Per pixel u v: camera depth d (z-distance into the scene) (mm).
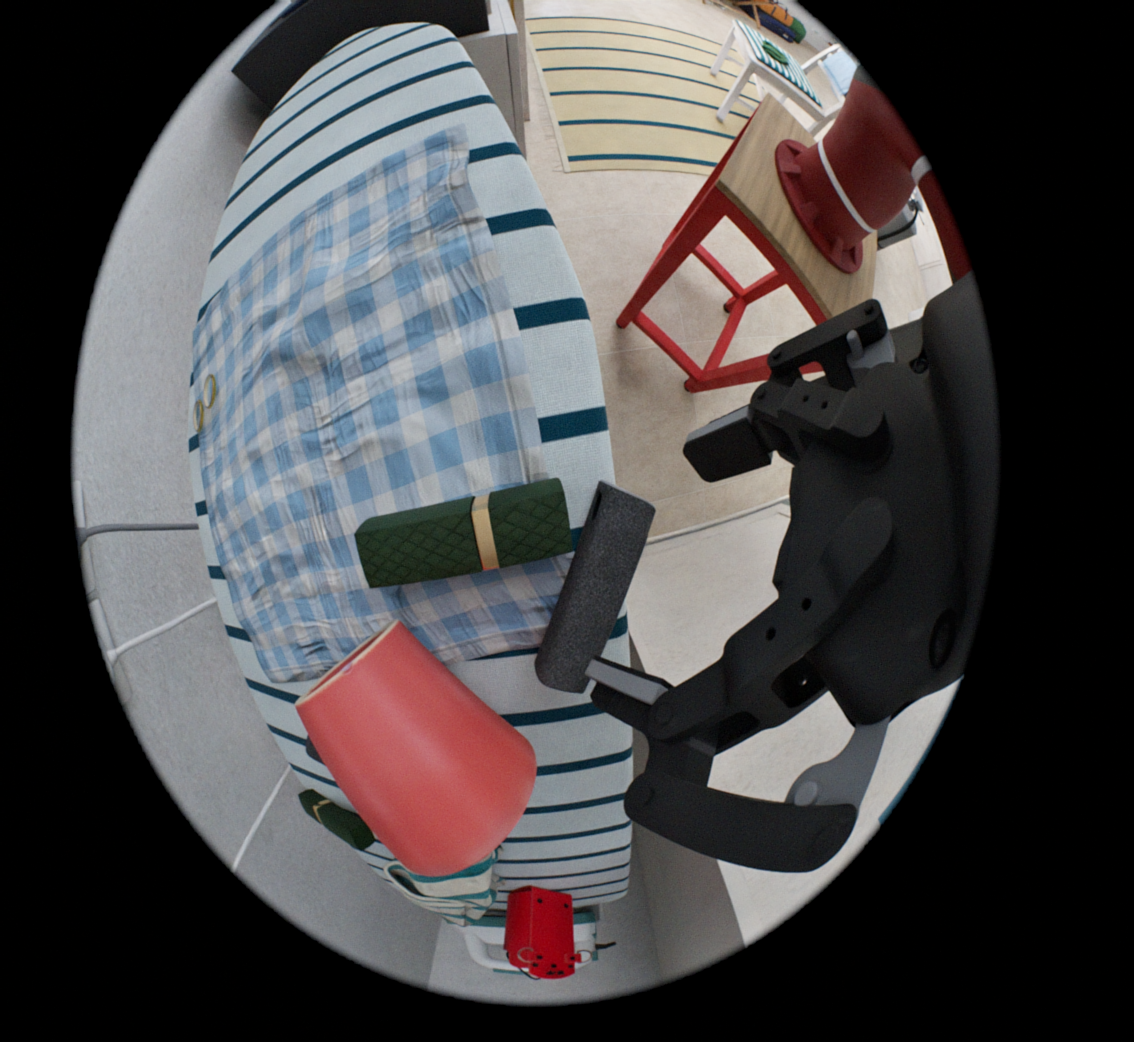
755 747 258
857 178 168
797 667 60
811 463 70
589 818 196
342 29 159
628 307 853
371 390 174
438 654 183
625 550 152
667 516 1065
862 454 51
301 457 177
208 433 178
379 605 183
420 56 155
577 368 173
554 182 994
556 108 960
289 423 176
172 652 141
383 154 164
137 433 140
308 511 180
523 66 690
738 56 865
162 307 164
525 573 179
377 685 114
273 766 227
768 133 290
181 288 194
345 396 175
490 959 133
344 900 160
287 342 161
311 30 123
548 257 169
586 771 191
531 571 179
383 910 213
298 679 190
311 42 147
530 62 940
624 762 191
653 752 64
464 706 137
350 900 171
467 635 182
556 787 193
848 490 54
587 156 977
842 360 80
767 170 297
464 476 176
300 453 177
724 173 302
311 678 189
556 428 175
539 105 964
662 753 62
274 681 191
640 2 852
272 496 179
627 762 192
